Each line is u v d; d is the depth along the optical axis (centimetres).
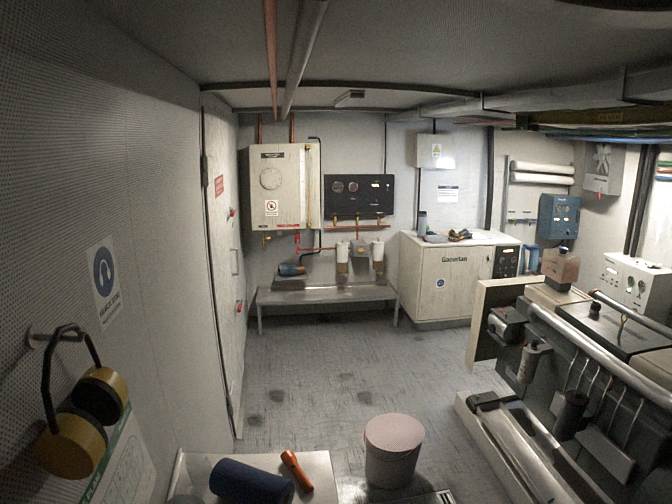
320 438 223.0
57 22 44.9
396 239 392.0
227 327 225.7
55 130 47.8
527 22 65.2
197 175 163.4
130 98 79.4
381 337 351.6
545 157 387.2
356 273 396.8
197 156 162.8
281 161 317.9
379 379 286.1
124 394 52.6
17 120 38.3
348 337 352.8
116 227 75.4
